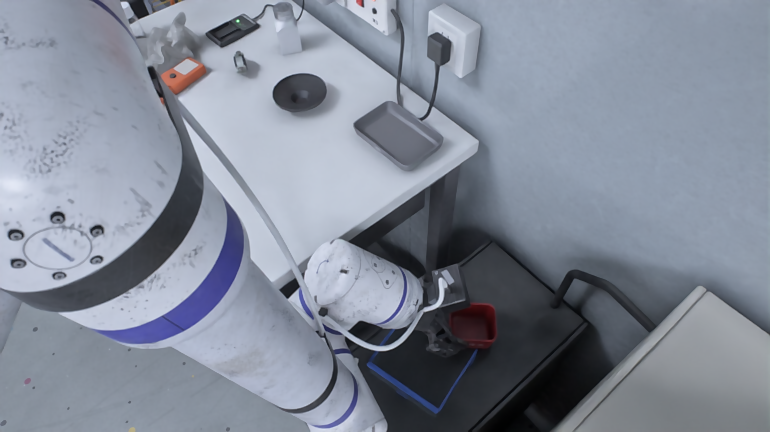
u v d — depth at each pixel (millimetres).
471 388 893
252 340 379
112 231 220
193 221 260
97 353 1617
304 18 1148
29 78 196
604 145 711
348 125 944
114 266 230
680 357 628
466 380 901
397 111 947
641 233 748
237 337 363
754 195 577
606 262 847
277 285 774
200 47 1102
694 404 596
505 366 913
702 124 580
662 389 607
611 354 988
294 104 963
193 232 265
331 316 719
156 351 1612
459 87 902
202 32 1134
